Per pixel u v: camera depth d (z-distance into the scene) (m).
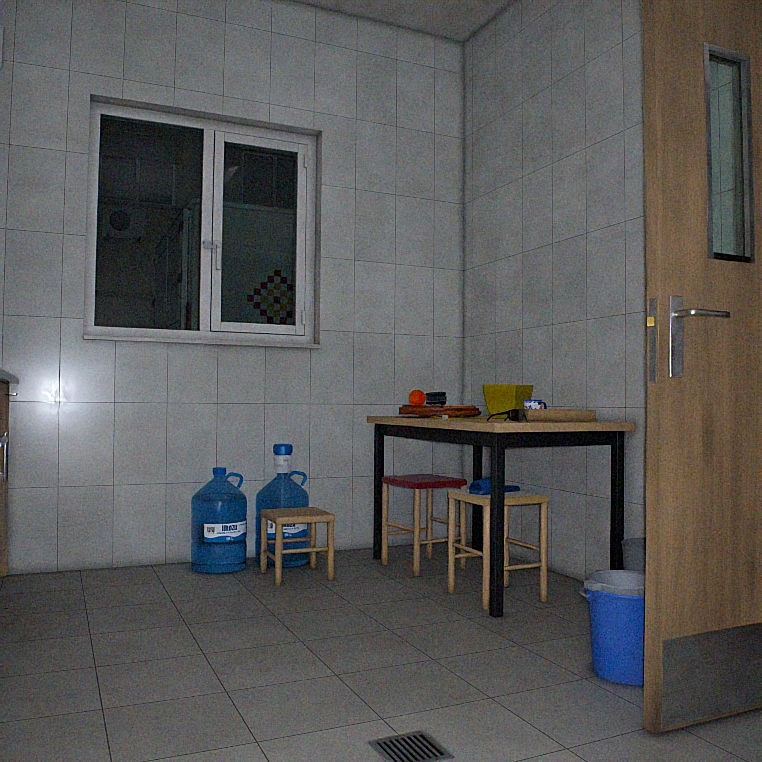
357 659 2.277
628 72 3.073
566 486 3.417
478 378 4.142
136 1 3.549
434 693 2.011
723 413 1.833
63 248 3.397
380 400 4.075
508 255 3.888
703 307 1.812
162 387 3.580
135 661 2.223
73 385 3.407
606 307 3.189
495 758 1.635
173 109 3.657
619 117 3.123
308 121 3.922
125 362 3.508
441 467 4.231
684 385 1.782
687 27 1.814
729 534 1.835
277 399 3.826
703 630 1.796
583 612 2.802
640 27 3.007
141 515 3.527
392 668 2.202
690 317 1.794
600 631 2.111
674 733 1.753
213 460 3.679
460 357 4.297
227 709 1.887
